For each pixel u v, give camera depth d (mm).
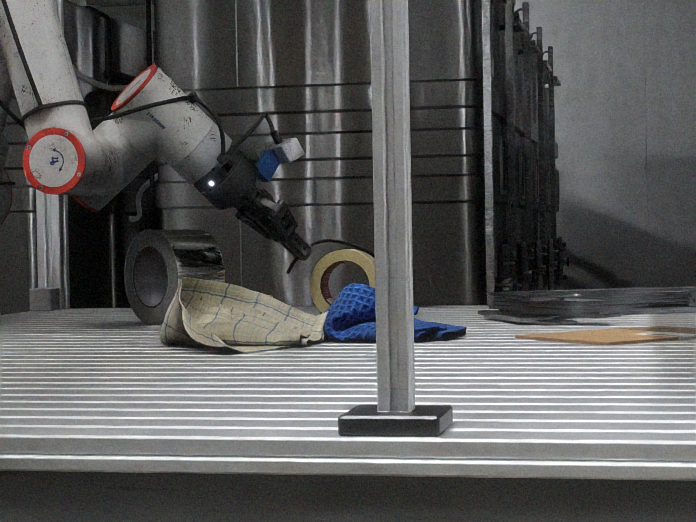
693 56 12308
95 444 908
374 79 895
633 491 851
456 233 6432
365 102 6473
